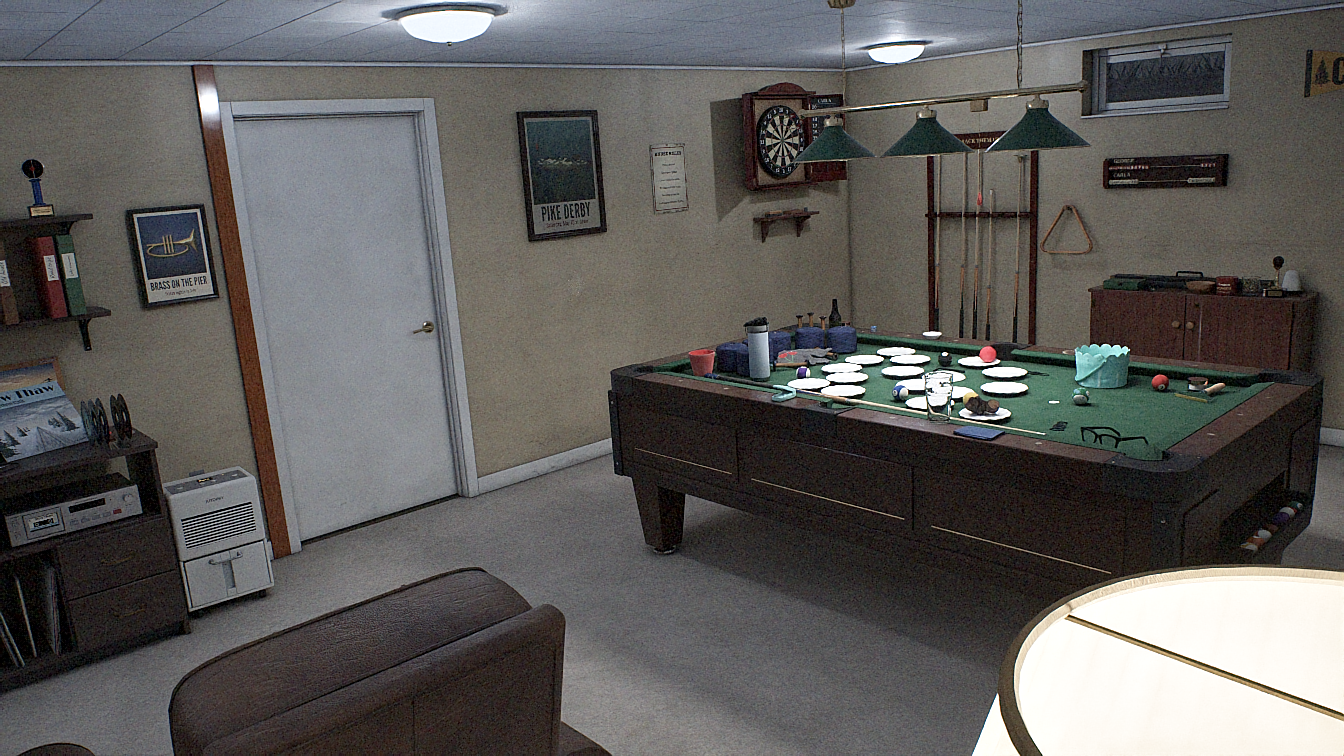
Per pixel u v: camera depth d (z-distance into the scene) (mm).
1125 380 3452
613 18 3696
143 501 3778
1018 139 3082
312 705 1220
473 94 4844
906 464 3031
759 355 3861
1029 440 2772
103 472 3922
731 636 3439
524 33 3931
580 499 4965
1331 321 4865
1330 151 4720
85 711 3207
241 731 1170
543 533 4536
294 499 4564
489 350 5091
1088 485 2577
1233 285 4909
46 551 3499
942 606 3548
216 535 3844
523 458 5321
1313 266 4877
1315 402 3159
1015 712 370
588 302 5490
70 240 3525
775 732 2847
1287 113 4825
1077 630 479
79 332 3802
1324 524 4003
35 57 3523
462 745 1385
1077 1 4040
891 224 6722
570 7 3365
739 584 3853
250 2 2833
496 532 4589
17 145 3584
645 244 5721
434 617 1401
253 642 1323
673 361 4201
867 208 6843
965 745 2717
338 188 4524
